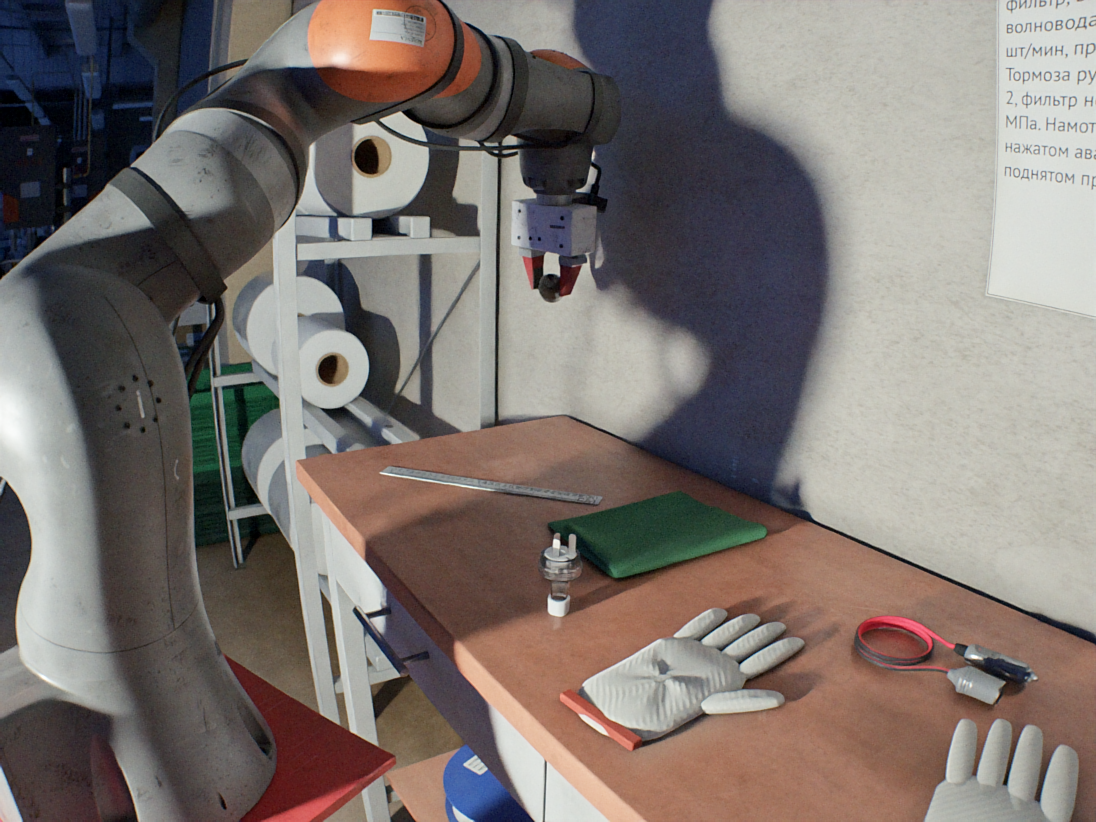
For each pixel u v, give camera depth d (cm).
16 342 36.4
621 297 118.4
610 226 118.3
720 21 91.4
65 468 37.4
